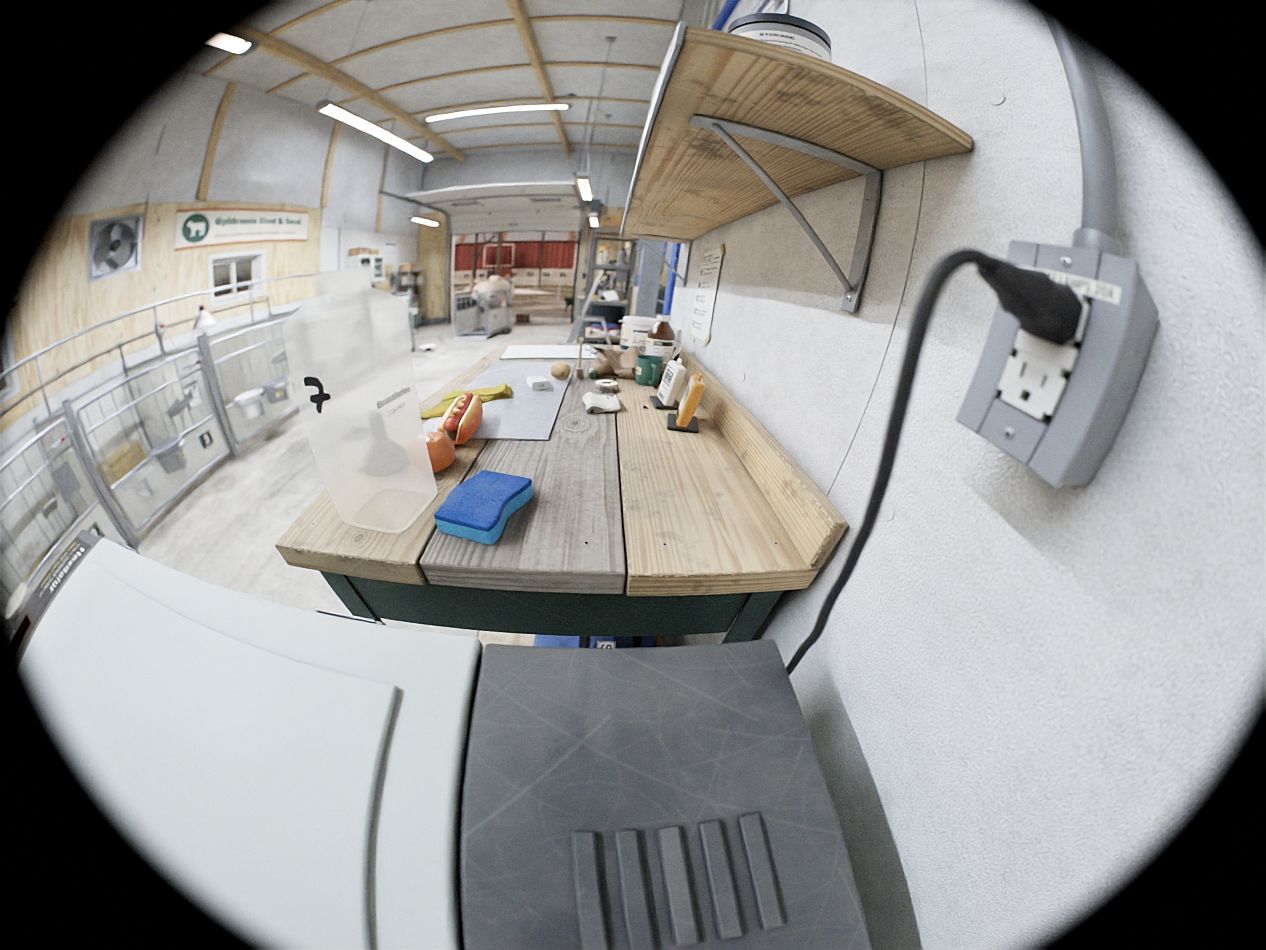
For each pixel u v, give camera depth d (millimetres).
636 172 351
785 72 95
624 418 650
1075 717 72
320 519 319
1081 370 76
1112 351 59
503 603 376
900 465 261
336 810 82
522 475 451
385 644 200
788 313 443
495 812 119
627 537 370
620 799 139
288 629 181
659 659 231
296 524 303
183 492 1278
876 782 195
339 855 56
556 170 5701
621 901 78
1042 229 93
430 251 6522
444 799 117
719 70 106
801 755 166
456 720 166
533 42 1370
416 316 6502
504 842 103
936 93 93
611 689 206
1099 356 66
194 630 131
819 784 145
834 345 349
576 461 496
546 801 132
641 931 58
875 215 237
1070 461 87
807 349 404
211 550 1022
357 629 203
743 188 379
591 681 210
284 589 1020
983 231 138
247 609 178
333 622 201
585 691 203
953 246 170
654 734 180
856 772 224
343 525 320
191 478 1294
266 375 2455
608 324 4117
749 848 108
